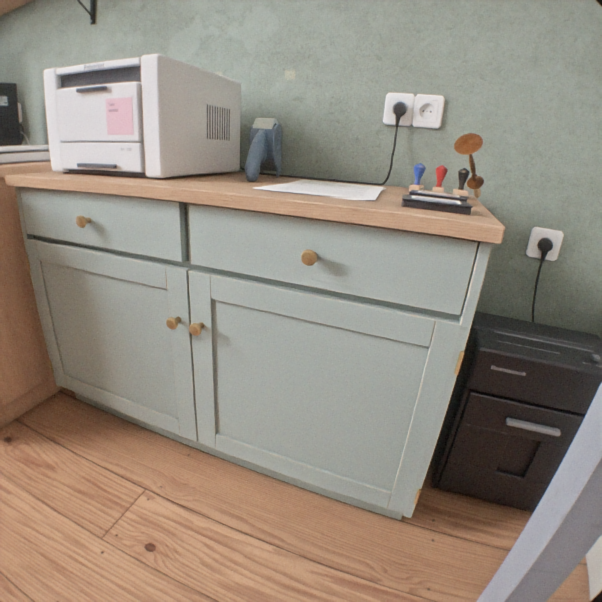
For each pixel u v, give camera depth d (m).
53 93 0.773
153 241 0.741
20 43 1.301
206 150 0.879
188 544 0.743
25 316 1.008
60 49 1.242
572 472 0.235
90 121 0.757
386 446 0.715
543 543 0.244
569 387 0.701
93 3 1.119
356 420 0.719
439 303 0.576
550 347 0.758
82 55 1.218
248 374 0.780
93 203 0.767
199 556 0.720
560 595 0.629
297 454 0.810
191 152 0.825
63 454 0.933
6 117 1.230
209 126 0.870
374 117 0.966
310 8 0.920
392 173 1.000
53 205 0.816
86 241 0.813
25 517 0.741
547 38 0.754
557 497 0.246
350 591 0.671
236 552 0.737
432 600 0.653
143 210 0.723
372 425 0.710
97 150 0.776
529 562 0.256
